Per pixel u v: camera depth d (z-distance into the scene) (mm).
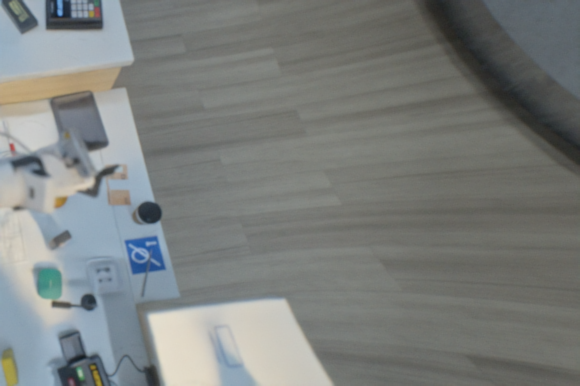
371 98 2036
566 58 1914
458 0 2117
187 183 1907
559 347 1765
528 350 1757
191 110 2021
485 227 1869
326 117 2011
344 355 1712
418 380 1707
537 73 1985
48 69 1067
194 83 2066
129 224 1105
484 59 2061
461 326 1765
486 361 1739
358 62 2092
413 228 1861
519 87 2010
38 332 1021
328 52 2112
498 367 1737
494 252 1844
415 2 2168
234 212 1868
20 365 998
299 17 2174
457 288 1801
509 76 2023
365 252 1827
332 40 2131
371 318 1754
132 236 1095
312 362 704
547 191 1913
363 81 2063
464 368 1728
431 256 1831
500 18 2002
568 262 1842
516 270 1828
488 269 1825
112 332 1023
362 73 2075
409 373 1711
